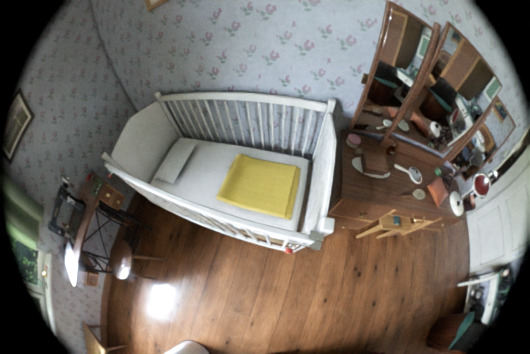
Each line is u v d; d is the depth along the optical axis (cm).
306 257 114.2
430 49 24.0
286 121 95.2
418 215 59.8
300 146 111.1
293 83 71.7
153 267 106.1
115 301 74.2
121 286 87.3
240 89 82.5
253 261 114.3
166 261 110.9
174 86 87.4
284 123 90.1
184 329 76.3
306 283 102.6
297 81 70.1
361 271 102.3
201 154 110.3
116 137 101.8
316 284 101.4
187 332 75.0
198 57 66.8
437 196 53.8
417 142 70.2
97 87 62.6
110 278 86.8
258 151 109.1
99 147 84.0
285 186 91.8
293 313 89.4
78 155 61.7
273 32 50.5
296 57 59.1
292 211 84.4
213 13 43.8
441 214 51.4
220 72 74.4
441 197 52.6
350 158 73.6
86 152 70.1
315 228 45.3
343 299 91.4
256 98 79.0
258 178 95.3
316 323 82.4
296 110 86.0
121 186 117.5
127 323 62.9
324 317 84.7
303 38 50.1
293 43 53.3
